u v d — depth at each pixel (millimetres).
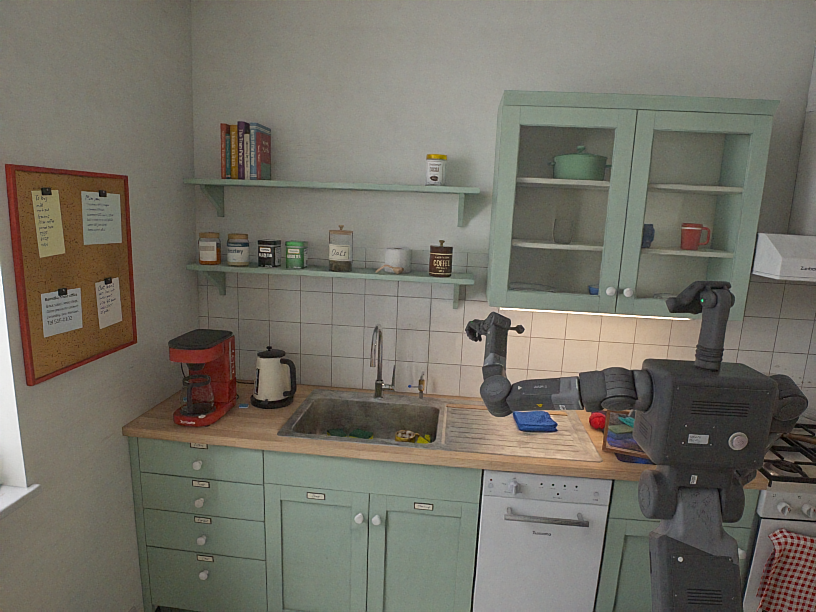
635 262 1868
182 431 1865
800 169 1943
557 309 1930
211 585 2000
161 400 2133
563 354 2262
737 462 1269
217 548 1964
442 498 1825
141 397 1991
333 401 2258
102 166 1692
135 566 1996
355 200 2241
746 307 2143
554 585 1838
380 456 1786
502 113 1842
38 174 1414
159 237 2052
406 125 2160
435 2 2059
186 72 2165
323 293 2324
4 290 1341
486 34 2062
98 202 1665
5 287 1343
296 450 1816
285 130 2216
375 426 2252
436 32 2080
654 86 2032
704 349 1291
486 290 2206
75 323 1594
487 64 2082
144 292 1974
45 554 1525
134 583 1993
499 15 2043
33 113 1395
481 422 2073
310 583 1958
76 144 1567
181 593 2023
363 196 2234
